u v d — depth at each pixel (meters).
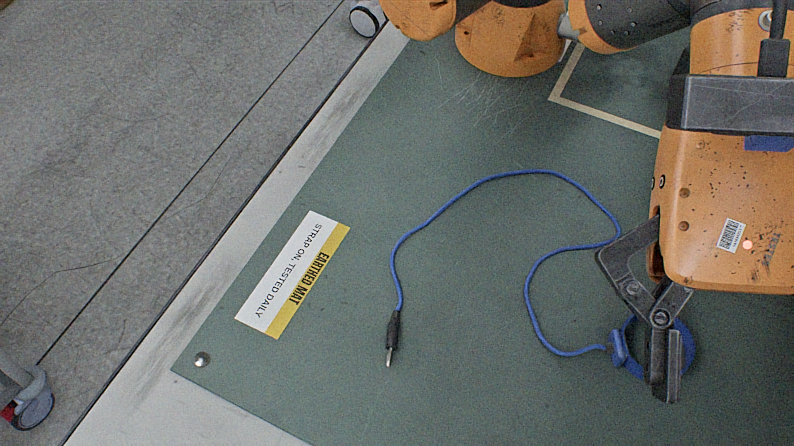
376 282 0.636
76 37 2.170
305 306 0.623
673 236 0.377
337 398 0.575
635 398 0.572
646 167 0.708
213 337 0.606
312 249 0.656
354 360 0.593
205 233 1.750
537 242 0.658
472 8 0.631
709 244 0.372
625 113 0.750
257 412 0.568
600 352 0.595
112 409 0.573
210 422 0.567
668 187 0.385
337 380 0.583
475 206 0.682
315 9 2.231
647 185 0.695
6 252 1.723
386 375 0.585
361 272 0.642
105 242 1.738
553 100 0.761
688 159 0.379
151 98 2.016
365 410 0.569
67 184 1.842
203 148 1.907
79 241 1.740
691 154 0.379
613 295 0.626
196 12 2.229
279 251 0.655
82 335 1.595
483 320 0.613
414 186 0.697
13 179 1.854
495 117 0.748
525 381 0.581
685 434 0.554
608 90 0.769
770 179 0.370
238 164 1.874
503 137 0.732
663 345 0.383
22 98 2.023
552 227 0.668
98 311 1.629
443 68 0.791
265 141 1.919
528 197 0.688
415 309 0.620
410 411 0.568
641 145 0.724
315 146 0.731
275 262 0.648
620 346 0.576
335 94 0.773
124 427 0.565
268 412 0.568
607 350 0.581
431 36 0.628
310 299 0.626
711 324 0.609
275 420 0.564
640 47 0.807
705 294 0.625
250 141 1.920
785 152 0.371
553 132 0.735
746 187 0.371
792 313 0.614
